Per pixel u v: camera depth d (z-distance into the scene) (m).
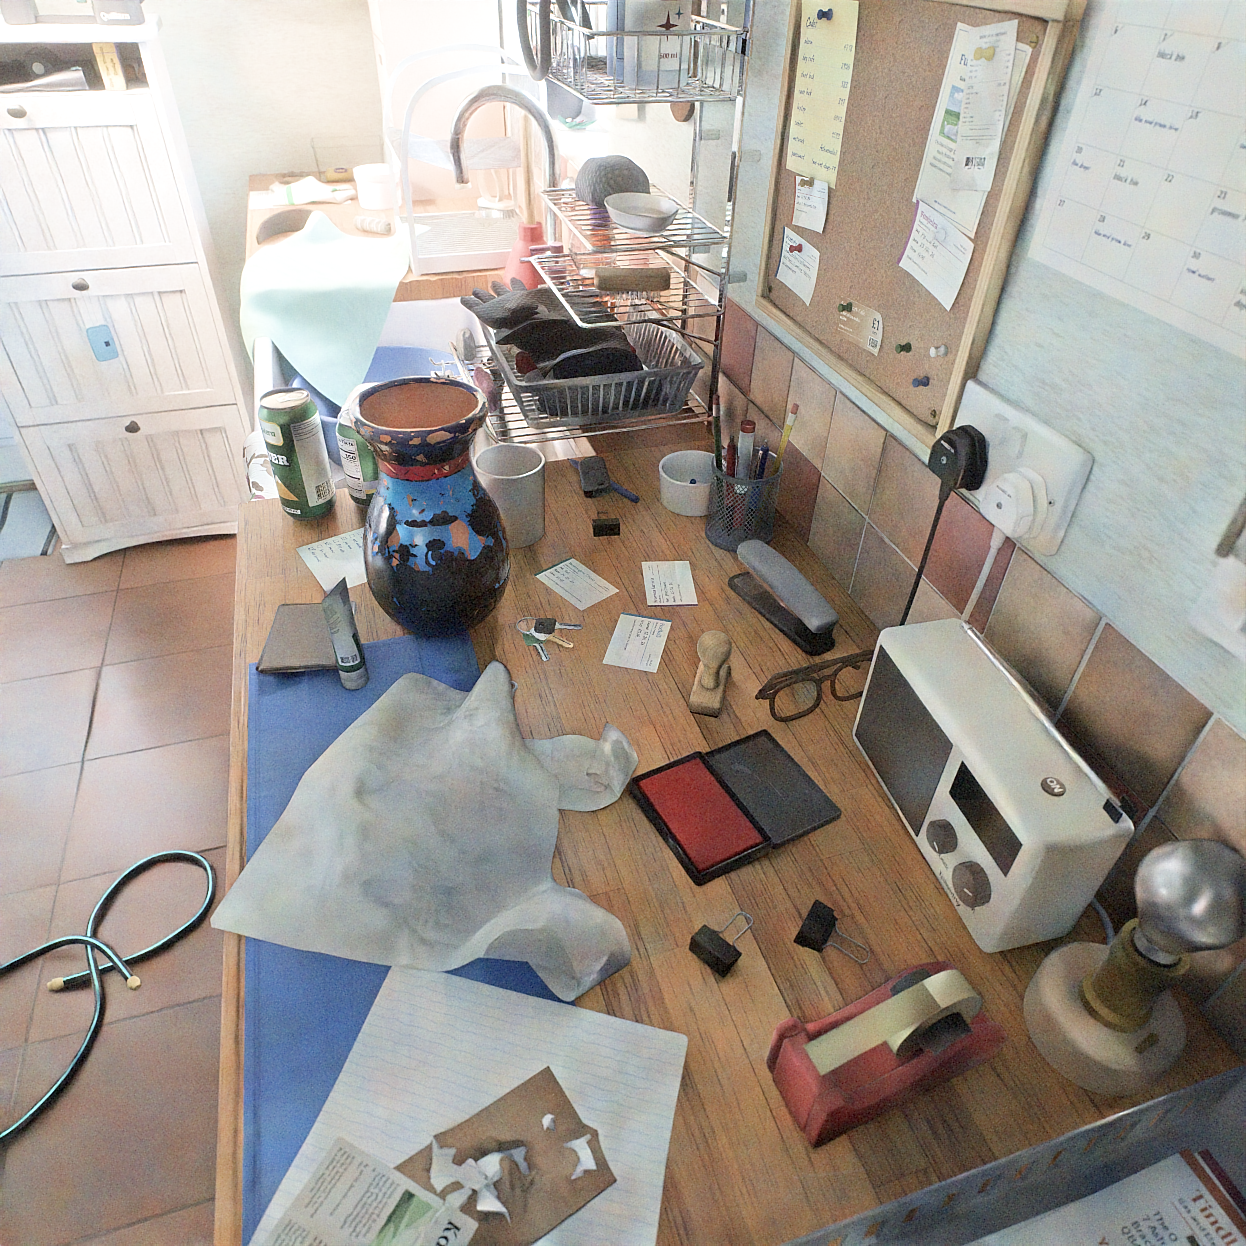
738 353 1.124
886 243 0.785
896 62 0.728
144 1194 1.318
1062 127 0.593
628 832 0.716
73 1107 1.410
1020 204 0.632
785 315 0.981
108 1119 1.397
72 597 2.427
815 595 0.888
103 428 2.356
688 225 1.144
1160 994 0.538
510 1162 0.511
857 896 0.674
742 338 1.105
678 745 0.792
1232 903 0.463
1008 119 0.623
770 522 1.083
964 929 0.654
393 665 0.865
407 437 0.733
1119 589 0.617
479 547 0.827
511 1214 0.497
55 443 2.342
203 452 2.487
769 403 1.065
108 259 2.120
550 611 0.938
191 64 2.195
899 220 0.761
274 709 0.815
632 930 0.648
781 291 0.984
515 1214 0.498
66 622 2.342
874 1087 0.534
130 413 2.354
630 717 0.818
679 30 0.881
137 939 1.638
